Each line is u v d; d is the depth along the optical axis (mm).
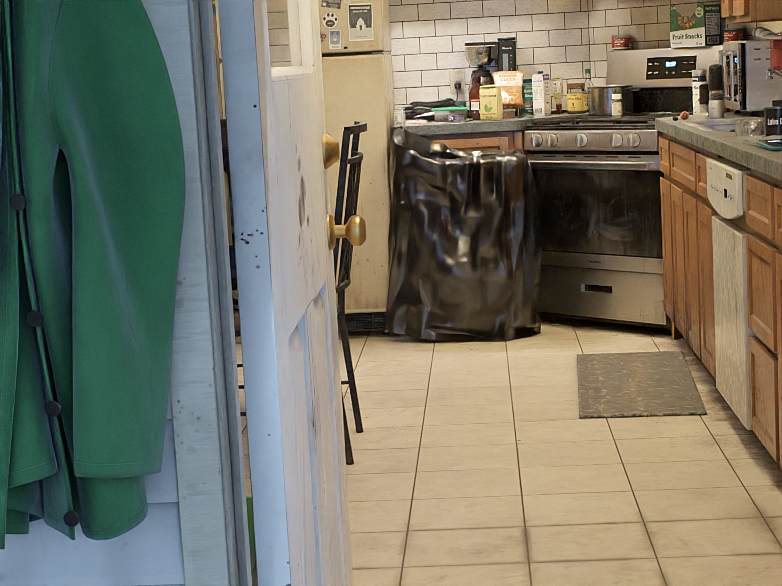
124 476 1790
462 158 6942
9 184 1745
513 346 6884
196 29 1895
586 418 5464
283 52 7089
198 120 1897
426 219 6959
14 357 1760
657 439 5119
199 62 1905
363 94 7097
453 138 7318
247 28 2006
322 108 2826
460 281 6957
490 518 4349
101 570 1972
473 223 6958
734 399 4892
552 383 6072
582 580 3799
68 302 1803
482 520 4334
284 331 2157
